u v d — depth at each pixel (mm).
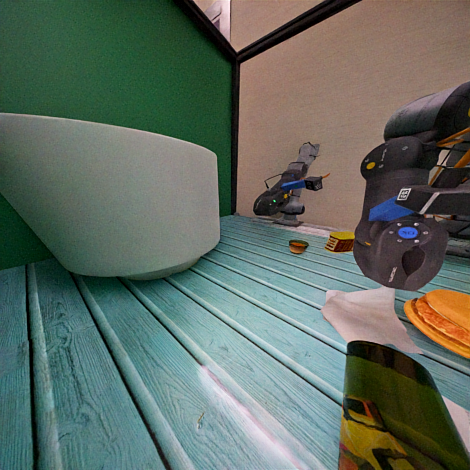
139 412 143
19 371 171
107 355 189
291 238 615
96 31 346
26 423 135
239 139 977
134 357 188
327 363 186
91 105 378
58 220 183
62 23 310
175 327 228
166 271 322
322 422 140
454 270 405
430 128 181
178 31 465
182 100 543
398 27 497
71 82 343
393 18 496
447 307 197
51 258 416
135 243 219
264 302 280
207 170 258
